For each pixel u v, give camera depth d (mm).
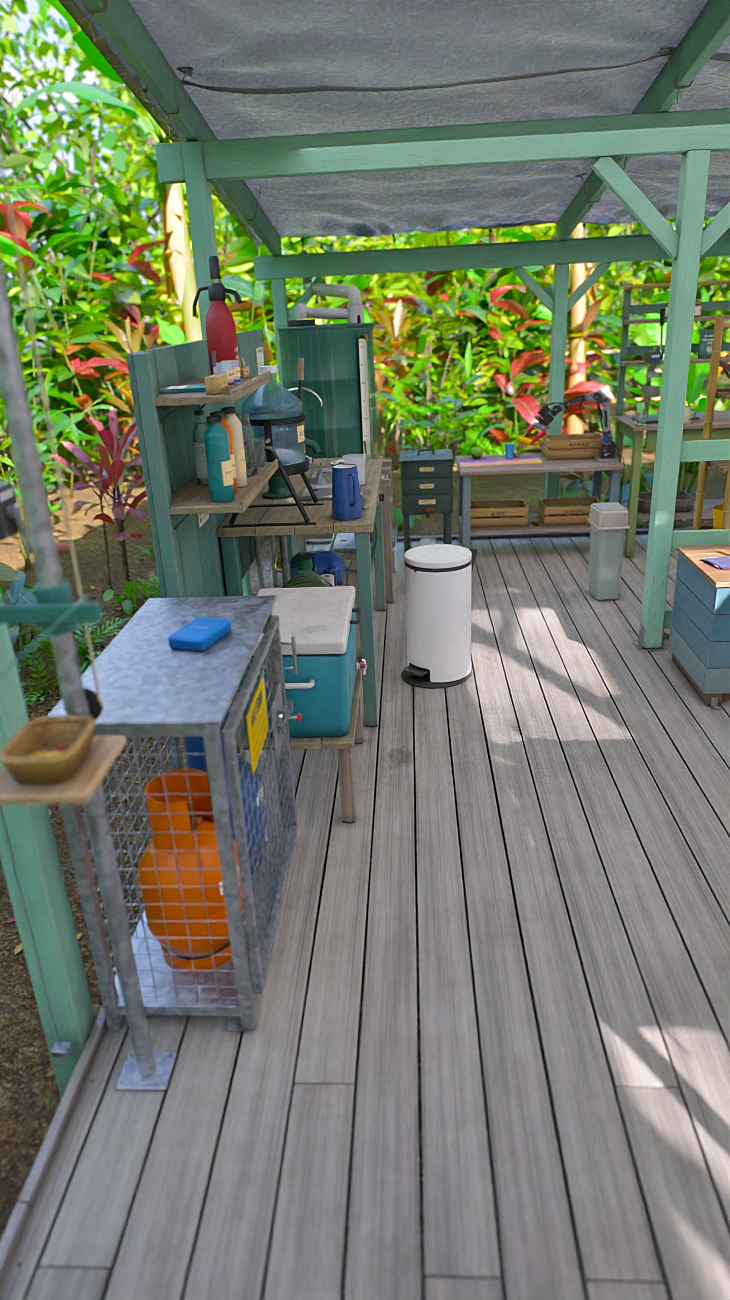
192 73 3086
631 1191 1653
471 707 3640
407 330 9084
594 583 4848
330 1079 1923
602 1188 1661
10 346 1338
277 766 2449
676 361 3619
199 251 3547
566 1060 1942
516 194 4750
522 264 5486
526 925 2365
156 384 2490
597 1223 1599
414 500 5496
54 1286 1539
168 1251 1587
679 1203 1627
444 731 3448
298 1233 1607
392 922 2401
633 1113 1809
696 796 2925
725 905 2404
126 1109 1875
